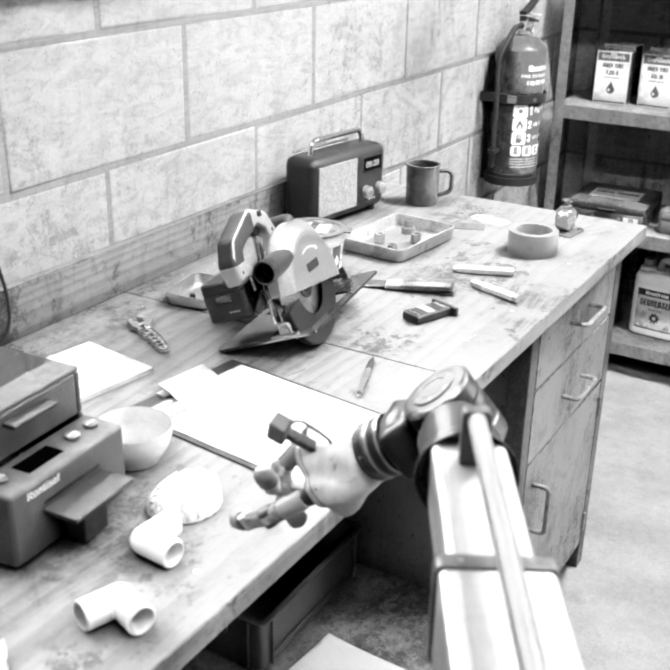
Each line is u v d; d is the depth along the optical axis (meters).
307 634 2.092
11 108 1.587
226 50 2.016
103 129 1.770
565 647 0.590
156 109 1.877
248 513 1.015
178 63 1.902
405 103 2.720
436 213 2.372
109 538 1.170
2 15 1.534
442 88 2.895
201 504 1.212
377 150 2.327
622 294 3.800
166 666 0.994
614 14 3.696
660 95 3.404
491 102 3.166
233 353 1.640
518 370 1.942
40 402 1.168
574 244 2.181
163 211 1.957
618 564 2.664
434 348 1.672
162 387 1.486
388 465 0.943
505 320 1.787
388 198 2.480
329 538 2.291
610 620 2.458
